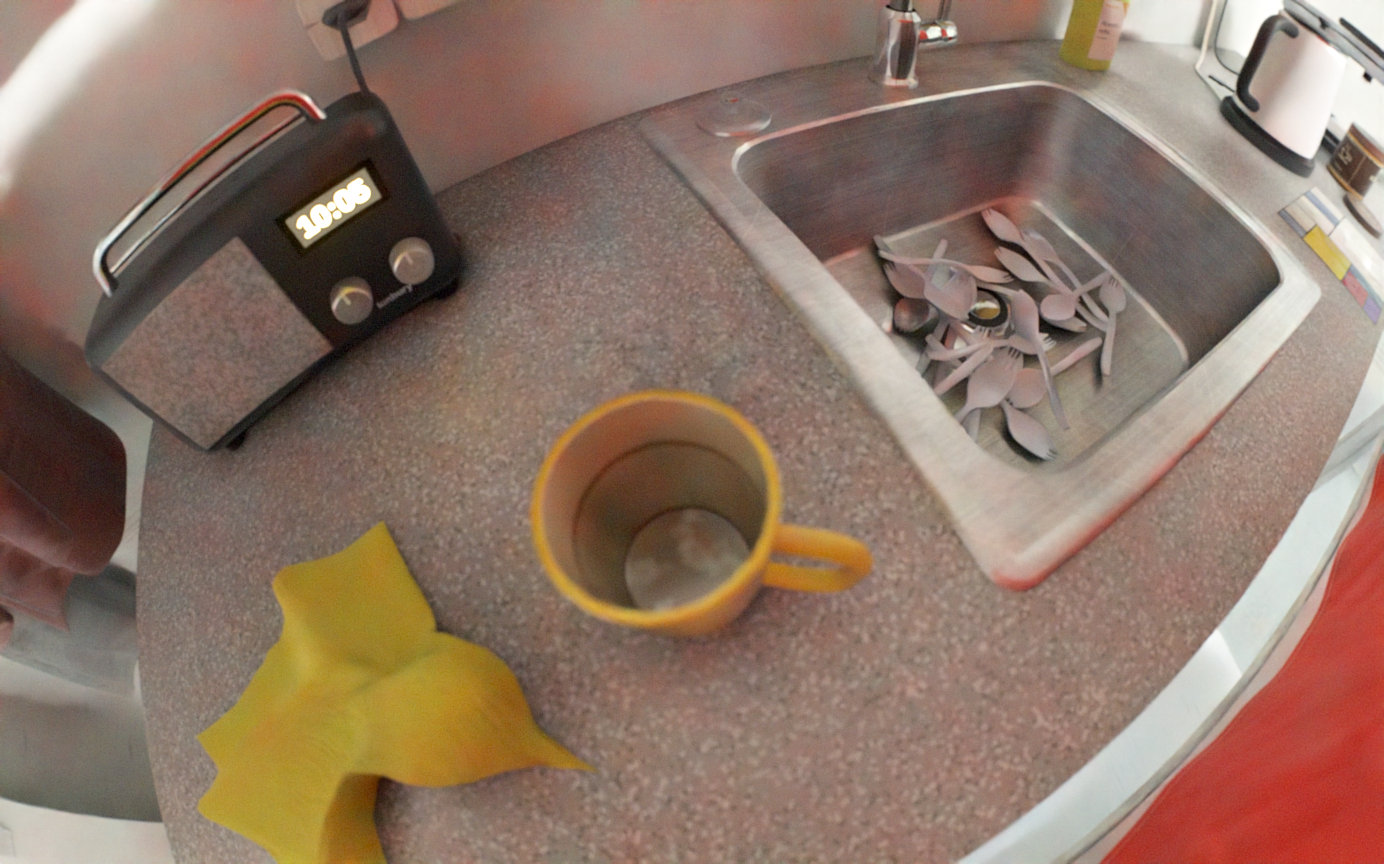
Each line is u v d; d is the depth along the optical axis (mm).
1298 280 320
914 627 230
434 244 308
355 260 276
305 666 189
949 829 183
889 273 541
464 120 390
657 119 445
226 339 243
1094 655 212
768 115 427
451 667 195
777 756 208
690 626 167
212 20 194
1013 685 211
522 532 266
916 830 185
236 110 263
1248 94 397
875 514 258
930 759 200
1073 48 496
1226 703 231
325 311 285
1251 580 213
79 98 148
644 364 311
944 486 257
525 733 202
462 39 330
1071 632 219
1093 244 561
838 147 457
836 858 183
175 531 279
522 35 353
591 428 189
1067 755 191
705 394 298
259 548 269
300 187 221
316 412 317
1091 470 255
